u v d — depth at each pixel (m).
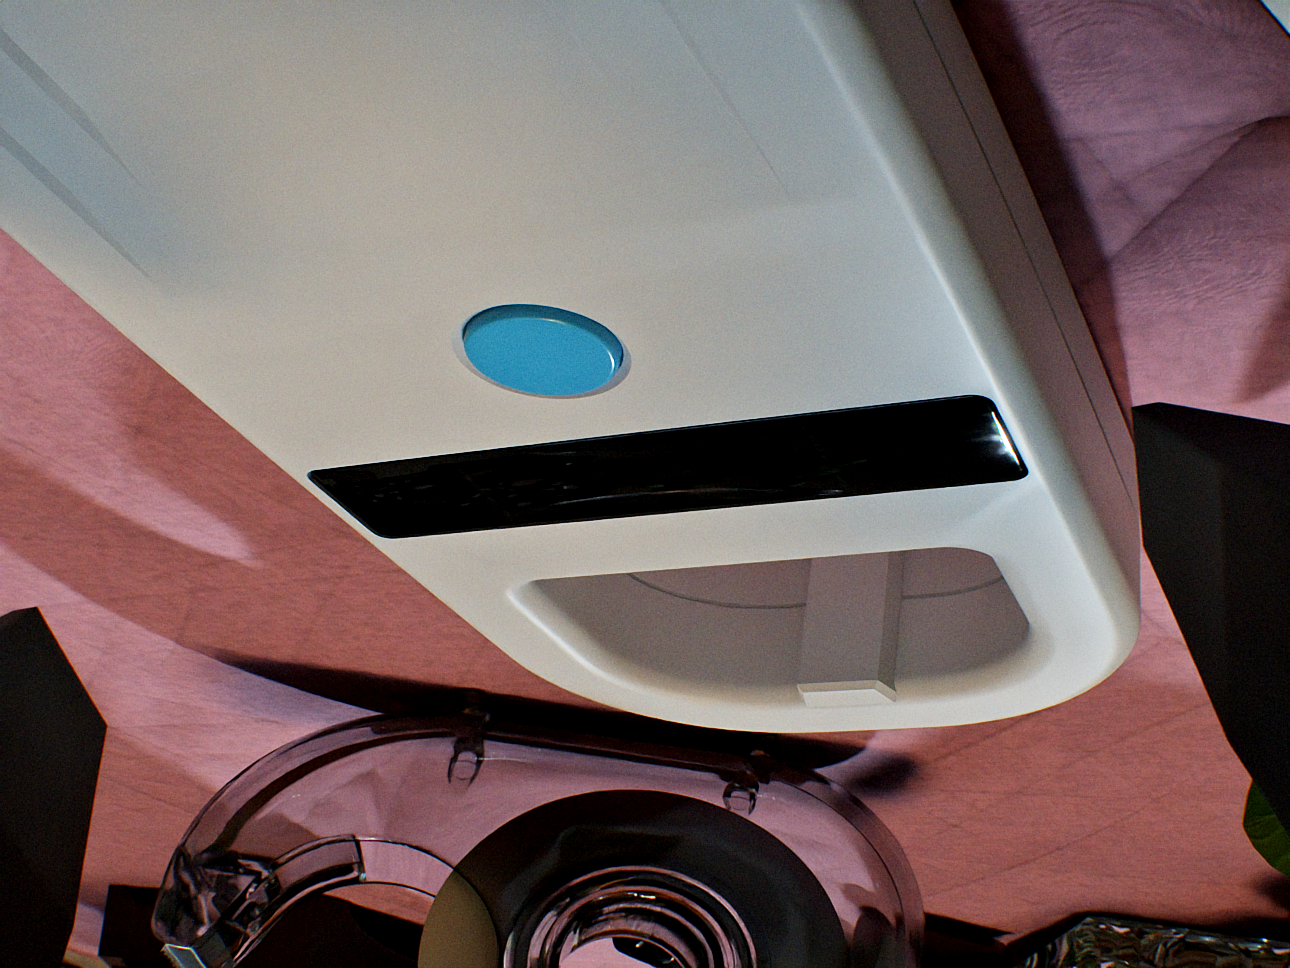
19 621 0.087
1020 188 0.116
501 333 0.111
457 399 0.120
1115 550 0.133
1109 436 0.137
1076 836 0.257
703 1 0.082
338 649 0.223
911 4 0.095
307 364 0.119
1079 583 0.134
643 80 0.089
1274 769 0.074
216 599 0.213
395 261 0.106
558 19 0.086
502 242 0.103
